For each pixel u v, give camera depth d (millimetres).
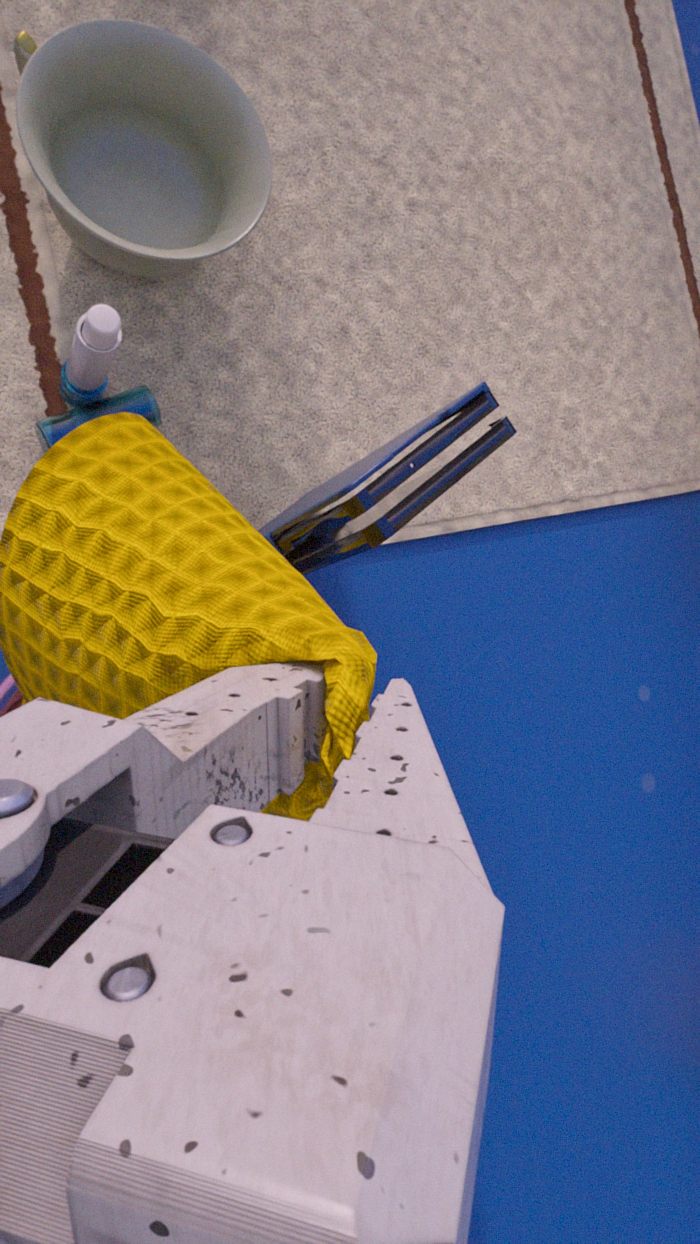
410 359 443
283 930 69
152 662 163
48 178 311
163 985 64
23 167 364
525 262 486
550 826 454
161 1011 61
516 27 503
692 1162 471
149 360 380
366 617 419
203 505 187
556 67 514
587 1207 437
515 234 485
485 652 448
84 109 352
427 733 122
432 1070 60
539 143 501
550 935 446
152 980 65
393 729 123
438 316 454
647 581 506
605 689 482
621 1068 457
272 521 368
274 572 171
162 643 161
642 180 537
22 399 353
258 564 172
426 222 457
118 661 169
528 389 476
